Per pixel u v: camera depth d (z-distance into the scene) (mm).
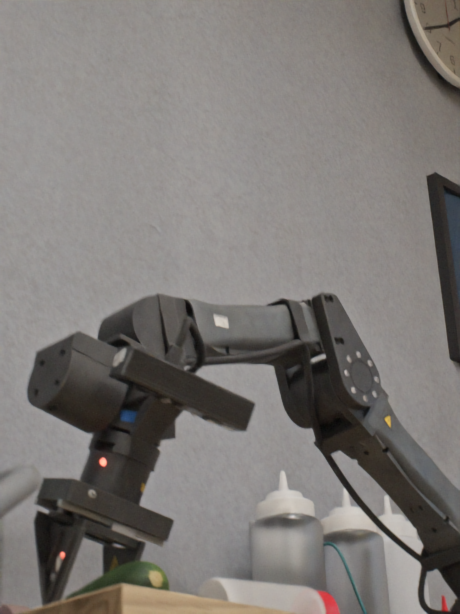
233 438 1685
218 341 1250
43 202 1582
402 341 2066
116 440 1139
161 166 1775
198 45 1942
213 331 1248
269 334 1307
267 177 1952
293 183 1998
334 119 2155
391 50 2391
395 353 2039
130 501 1133
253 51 2047
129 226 1683
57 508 1151
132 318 1191
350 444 1372
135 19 1850
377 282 2074
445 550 1416
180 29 1923
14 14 1665
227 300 1777
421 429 2017
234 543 1616
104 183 1677
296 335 1335
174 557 1532
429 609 1432
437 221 2267
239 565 1609
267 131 1996
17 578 1356
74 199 1624
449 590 1919
